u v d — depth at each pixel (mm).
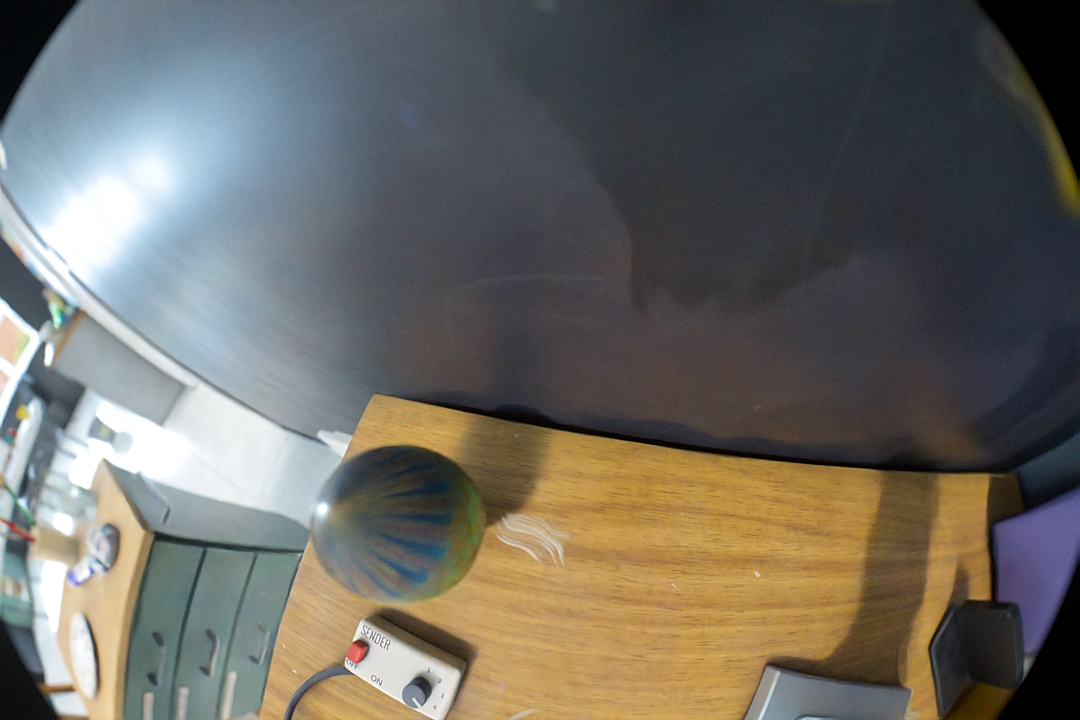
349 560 69
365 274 125
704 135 54
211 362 423
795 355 107
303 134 67
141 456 1057
